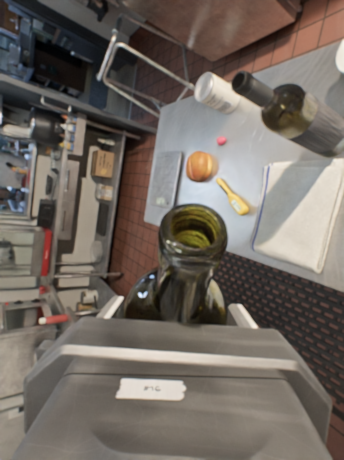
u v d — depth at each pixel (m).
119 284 3.415
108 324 0.112
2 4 10.939
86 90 5.318
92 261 3.248
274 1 1.344
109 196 3.079
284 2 1.376
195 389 0.082
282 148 0.617
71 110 2.560
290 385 0.089
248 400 0.079
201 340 0.105
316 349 1.357
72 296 3.533
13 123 2.783
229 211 0.741
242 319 0.152
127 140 3.502
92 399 0.076
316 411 0.096
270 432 0.069
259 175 0.665
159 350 0.097
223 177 0.769
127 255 3.275
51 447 0.062
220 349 0.100
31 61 4.610
